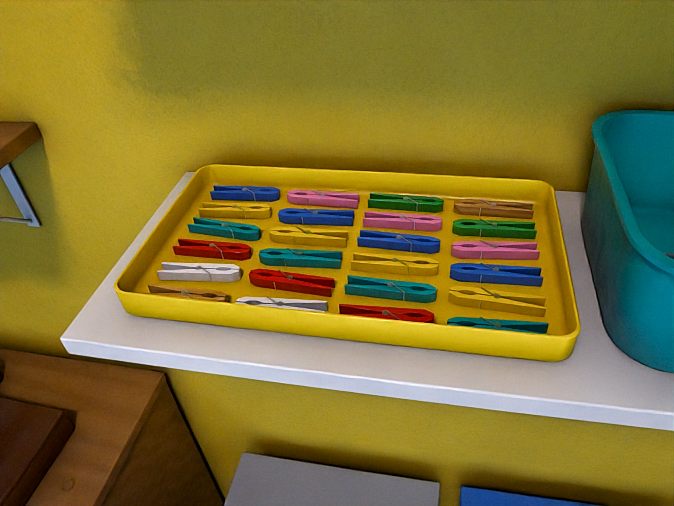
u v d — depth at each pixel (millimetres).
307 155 572
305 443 984
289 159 580
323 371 384
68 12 516
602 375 364
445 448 899
